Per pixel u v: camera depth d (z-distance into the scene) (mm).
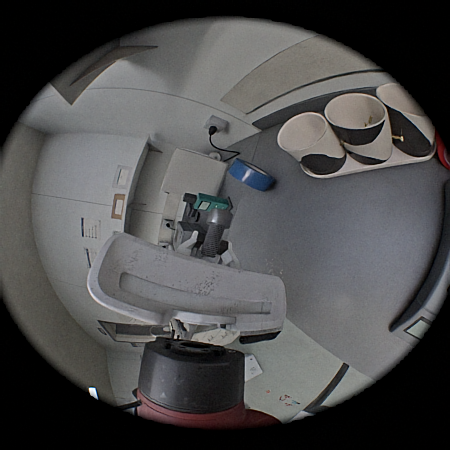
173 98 300
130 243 95
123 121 451
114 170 754
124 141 699
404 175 68
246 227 462
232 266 139
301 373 394
